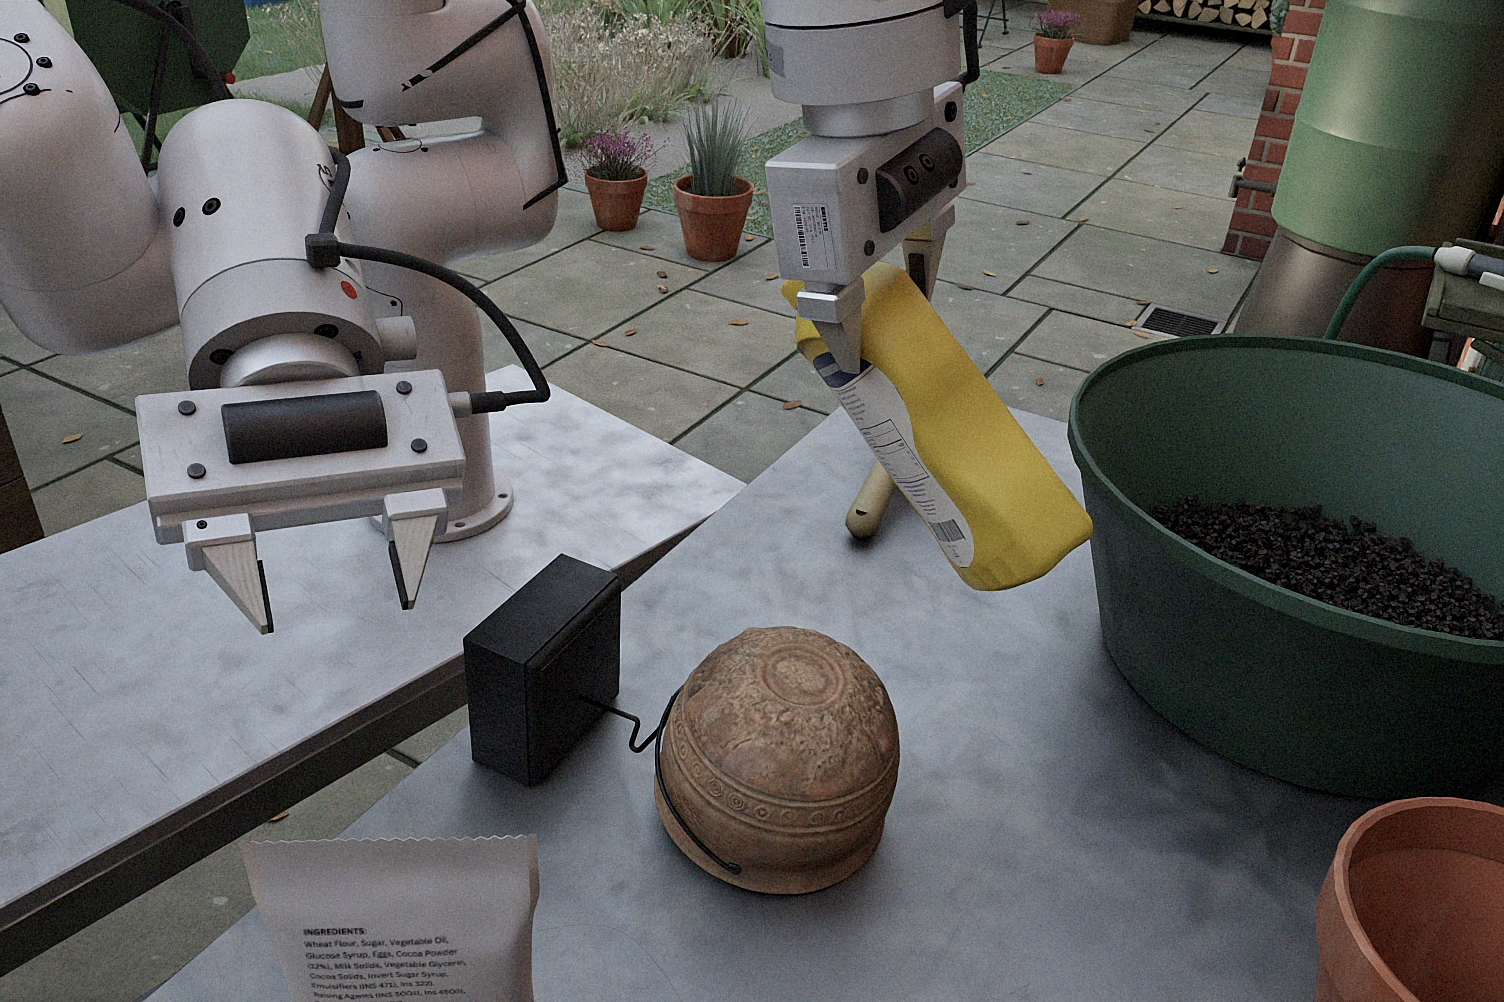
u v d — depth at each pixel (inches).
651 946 19.71
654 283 132.78
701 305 128.08
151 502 16.26
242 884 61.02
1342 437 29.21
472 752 22.93
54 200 17.38
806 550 29.82
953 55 17.44
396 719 33.05
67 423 100.46
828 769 19.44
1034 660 26.52
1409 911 17.95
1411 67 99.93
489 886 12.41
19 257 18.05
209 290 17.86
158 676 32.44
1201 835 22.33
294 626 34.52
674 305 127.75
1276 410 29.41
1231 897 21.12
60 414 101.71
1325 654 20.37
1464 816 17.30
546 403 46.96
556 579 23.00
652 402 108.35
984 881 21.18
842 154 17.24
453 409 19.06
